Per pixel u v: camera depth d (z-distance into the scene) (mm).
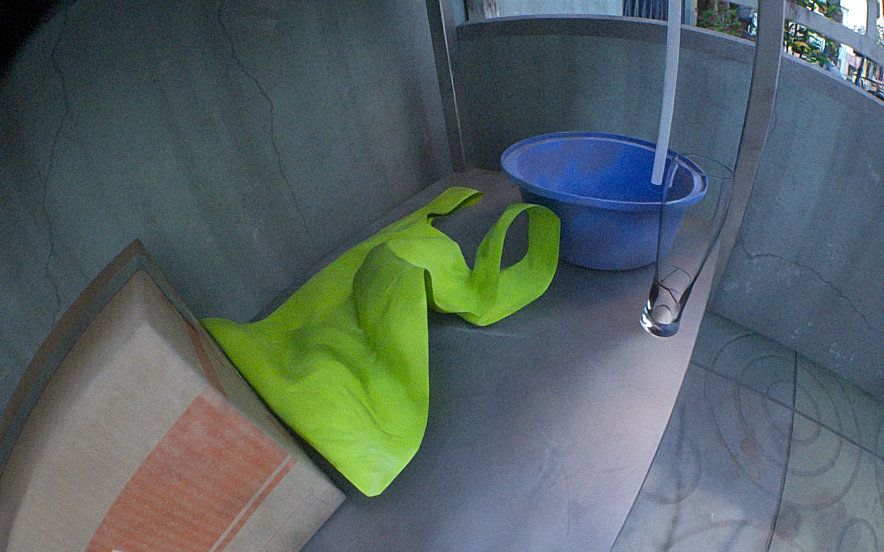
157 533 105
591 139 397
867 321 381
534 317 327
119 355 79
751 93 235
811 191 335
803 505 363
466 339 318
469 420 267
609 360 289
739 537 361
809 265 413
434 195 516
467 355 306
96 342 85
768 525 361
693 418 480
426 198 512
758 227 437
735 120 342
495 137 601
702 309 316
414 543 212
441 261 352
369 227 474
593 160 416
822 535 327
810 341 494
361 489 216
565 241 342
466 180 542
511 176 311
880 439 383
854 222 309
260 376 245
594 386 275
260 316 378
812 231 374
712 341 564
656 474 436
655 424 249
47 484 51
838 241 349
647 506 412
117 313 96
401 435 259
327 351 290
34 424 63
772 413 463
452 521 220
